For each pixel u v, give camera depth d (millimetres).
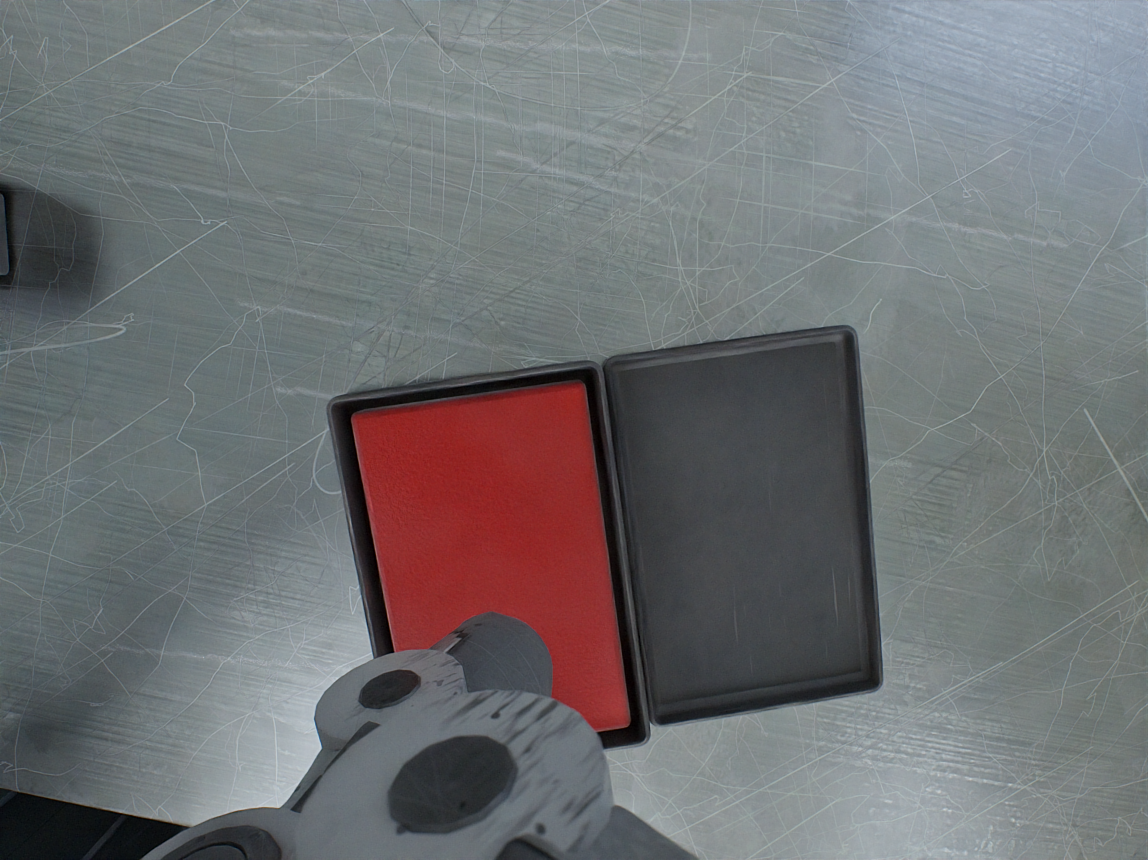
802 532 192
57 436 181
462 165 178
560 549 178
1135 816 215
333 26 172
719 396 186
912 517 197
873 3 178
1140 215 190
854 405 185
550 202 181
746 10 177
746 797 206
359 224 179
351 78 174
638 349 187
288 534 188
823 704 204
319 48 172
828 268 187
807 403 187
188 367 181
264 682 193
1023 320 192
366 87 174
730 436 187
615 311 185
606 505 187
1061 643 205
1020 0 180
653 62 177
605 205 181
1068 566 202
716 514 190
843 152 183
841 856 211
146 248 176
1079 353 194
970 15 180
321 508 188
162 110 172
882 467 195
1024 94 183
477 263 182
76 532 185
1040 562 202
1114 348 194
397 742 54
